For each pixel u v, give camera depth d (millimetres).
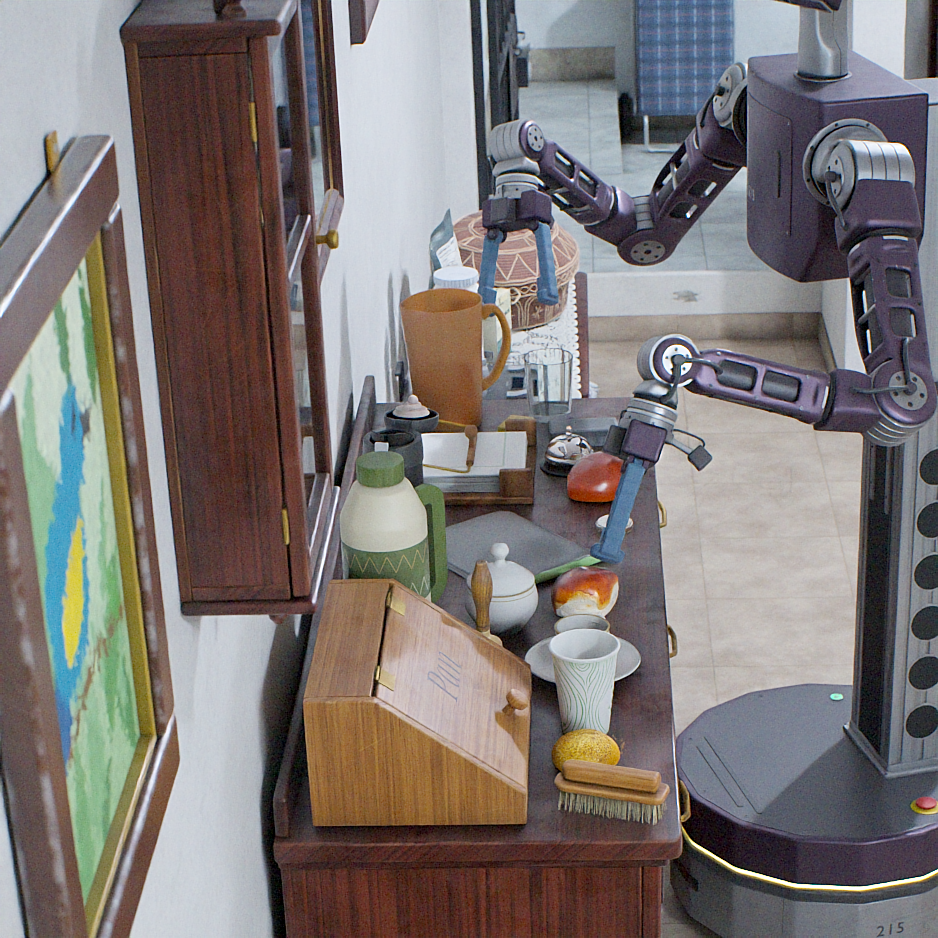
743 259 6338
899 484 3566
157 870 1997
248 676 2535
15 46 1518
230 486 2059
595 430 3491
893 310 3070
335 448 3418
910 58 5839
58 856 1493
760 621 4870
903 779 3787
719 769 3851
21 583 1401
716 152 3574
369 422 3574
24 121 1544
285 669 2838
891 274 3084
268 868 2671
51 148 1596
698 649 4779
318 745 2549
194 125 1903
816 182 3209
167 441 2043
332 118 3233
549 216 3569
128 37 1859
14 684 1431
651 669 2882
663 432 2949
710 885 3814
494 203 3564
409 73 4952
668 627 3179
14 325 1383
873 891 3679
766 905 3742
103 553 1730
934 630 3688
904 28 5326
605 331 6348
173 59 1877
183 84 1887
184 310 1983
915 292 3074
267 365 2001
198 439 2040
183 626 2138
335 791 2576
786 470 5538
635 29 7971
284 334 1987
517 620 2959
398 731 2533
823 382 3002
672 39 7766
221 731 2348
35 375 1521
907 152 3120
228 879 2381
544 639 2968
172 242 1954
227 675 2390
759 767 3849
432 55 5714
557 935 2631
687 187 3655
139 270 1942
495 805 2568
